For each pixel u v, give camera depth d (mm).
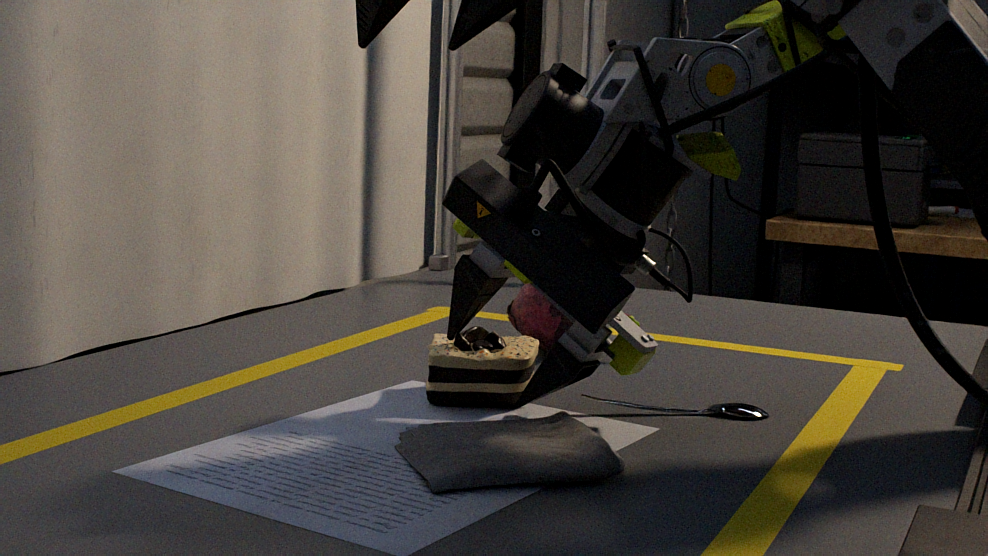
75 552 593
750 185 3729
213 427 814
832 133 2420
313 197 1311
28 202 934
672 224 3038
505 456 729
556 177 713
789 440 837
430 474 711
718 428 861
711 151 818
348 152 1351
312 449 774
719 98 804
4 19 900
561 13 2272
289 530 635
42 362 963
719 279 3506
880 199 573
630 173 817
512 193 748
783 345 1155
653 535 649
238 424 823
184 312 1124
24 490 676
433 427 795
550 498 701
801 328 1243
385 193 1441
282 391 914
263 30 1195
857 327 1260
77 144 986
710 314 1301
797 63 820
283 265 1261
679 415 891
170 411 847
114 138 1024
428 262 1554
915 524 601
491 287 884
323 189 1331
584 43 1395
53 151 955
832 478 757
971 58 492
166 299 1099
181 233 1110
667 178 806
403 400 901
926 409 935
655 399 935
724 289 3570
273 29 1206
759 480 748
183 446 769
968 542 579
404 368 1003
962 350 1163
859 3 522
